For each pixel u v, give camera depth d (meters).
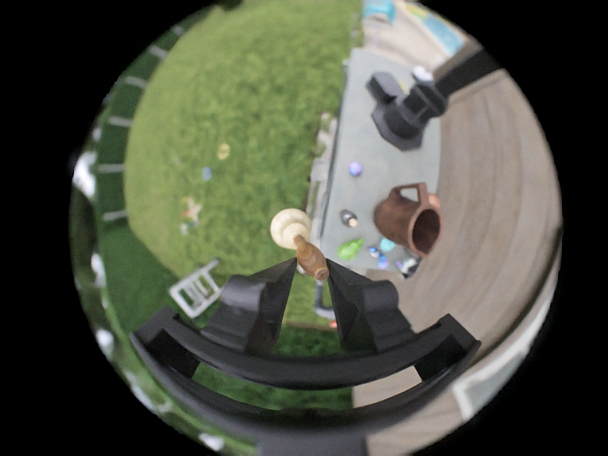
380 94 0.197
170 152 0.855
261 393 0.501
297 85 0.702
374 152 0.284
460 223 0.306
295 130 0.857
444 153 0.364
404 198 0.229
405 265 0.292
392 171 0.294
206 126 0.811
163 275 1.368
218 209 1.097
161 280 1.257
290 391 0.593
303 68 0.604
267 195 1.062
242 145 0.905
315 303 0.583
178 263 1.507
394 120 0.208
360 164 0.298
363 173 0.305
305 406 0.430
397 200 0.233
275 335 0.052
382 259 0.306
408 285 0.578
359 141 0.278
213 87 0.616
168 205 1.174
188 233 1.280
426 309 0.378
